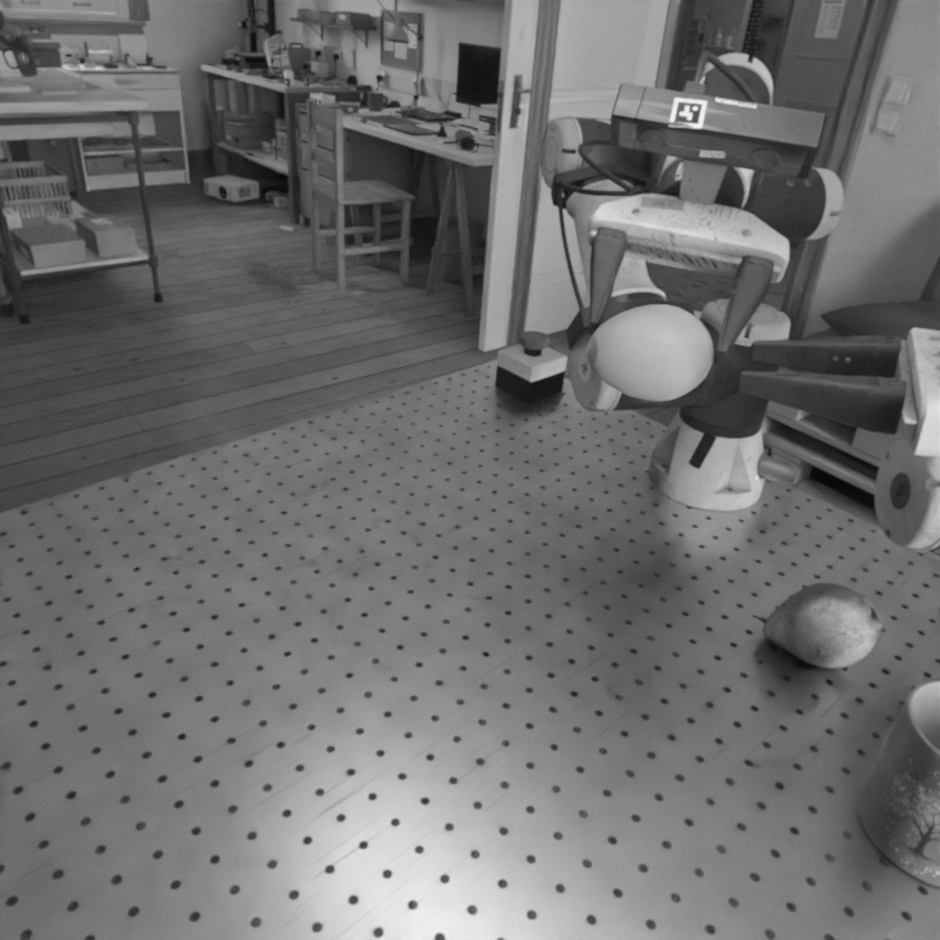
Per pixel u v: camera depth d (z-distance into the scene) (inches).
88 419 107.52
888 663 26.71
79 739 21.97
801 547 32.23
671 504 34.37
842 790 22.18
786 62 199.14
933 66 102.13
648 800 21.50
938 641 27.83
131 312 141.76
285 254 177.43
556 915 18.63
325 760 21.92
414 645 25.99
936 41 101.09
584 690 24.78
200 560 29.01
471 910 18.84
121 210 200.42
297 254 178.01
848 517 34.41
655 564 30.61
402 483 34.41
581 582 29.37
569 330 32.31
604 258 20.23
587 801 21.35
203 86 243.18
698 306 165.22
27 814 19.94
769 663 26.34
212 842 19.63
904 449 24.71
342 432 37.95
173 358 126.16
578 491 34.79
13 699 23.00
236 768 21.51
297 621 26.59
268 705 23.45
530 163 41.05
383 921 18.24
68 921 17.77
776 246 20.02
